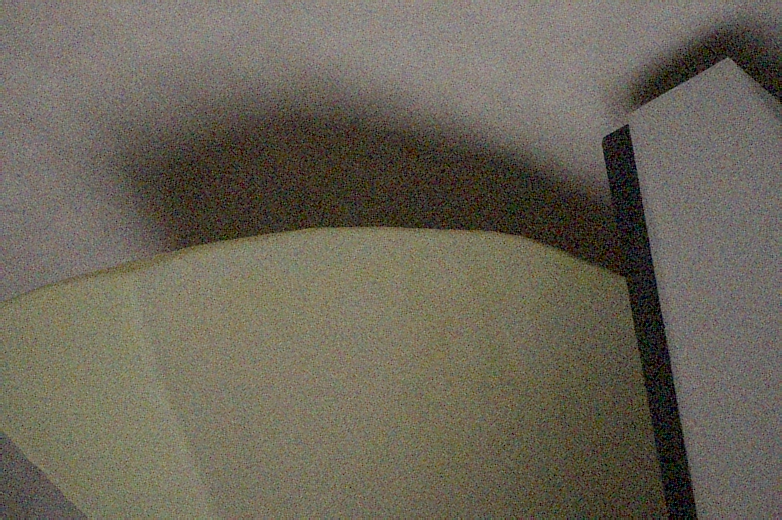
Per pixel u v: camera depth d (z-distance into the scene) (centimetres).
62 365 7.9
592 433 8.5
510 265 8.5
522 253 8.6
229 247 7.9
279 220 10.3
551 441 8.4
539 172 9.6
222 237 10.4
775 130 7.7
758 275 7.2
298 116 9.8
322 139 9.8
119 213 10.5
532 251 8.6
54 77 10.0
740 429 6.7
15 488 12.3
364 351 8.0
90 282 7.8
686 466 6.9
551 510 8.3
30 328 8.0
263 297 7.9
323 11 9.3
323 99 9.7
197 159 10.1
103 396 7.7
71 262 10.9
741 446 6.7
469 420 8.2
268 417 7.8
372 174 9.9
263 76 9.7
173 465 7.6
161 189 10.3
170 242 10.6
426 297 8.3
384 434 8.0
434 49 9.3
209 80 9.8
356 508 7.8
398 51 9.4
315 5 9.3
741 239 7.4
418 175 9.8
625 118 9.3
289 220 10.2
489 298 8.4
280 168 10.0
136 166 10.3
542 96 9.3
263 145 10.0
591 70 9.2
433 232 8.4
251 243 7.9
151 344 7.6
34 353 7.9
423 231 8.3
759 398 6.8
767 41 8.8
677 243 7.7
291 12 9.4
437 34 9.2
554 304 8.6
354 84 9.6
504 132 9.5
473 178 9.8
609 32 9.0
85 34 9.8
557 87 9.3
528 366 8.4
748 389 6.8
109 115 10.1
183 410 7.6
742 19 8.8
